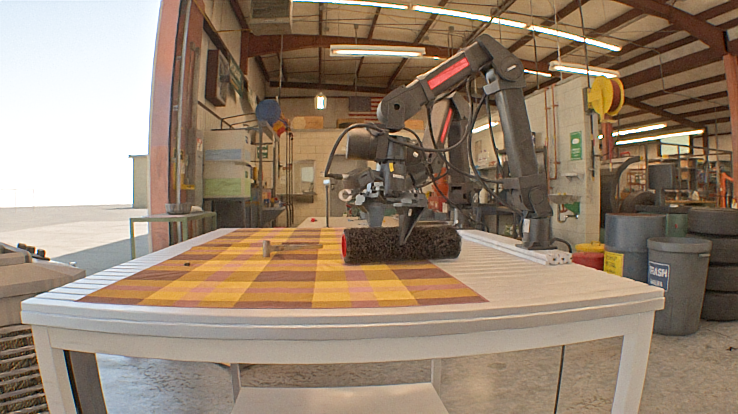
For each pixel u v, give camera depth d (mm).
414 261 905
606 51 9701
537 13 8223
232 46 9078
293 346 513
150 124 4784
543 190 891
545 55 10854
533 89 14296
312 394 1771
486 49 856
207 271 773
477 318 528
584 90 4488
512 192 935
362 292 625
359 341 521
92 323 473
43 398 666
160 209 4855
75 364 733
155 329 484
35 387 642
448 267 832
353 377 2512
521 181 882
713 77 8226
